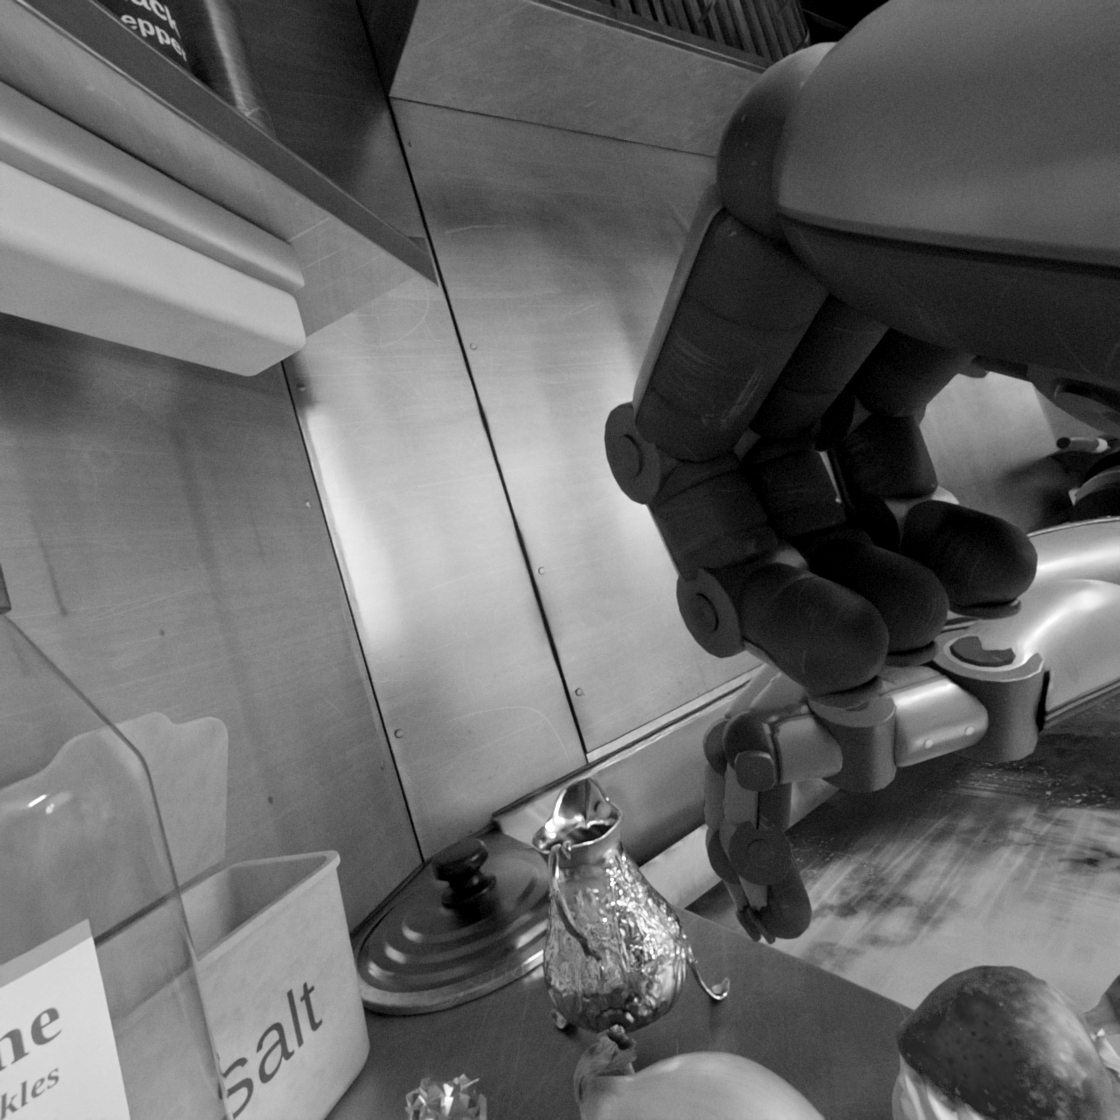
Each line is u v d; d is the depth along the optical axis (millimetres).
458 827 587
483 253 743
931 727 136
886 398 104
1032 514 1352
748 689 189
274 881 354
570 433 751
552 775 648
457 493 662
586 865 271
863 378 105
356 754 530
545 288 781
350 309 511
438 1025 333
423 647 608
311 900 310
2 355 368
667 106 878
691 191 979
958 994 175
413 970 370
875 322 85
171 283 315
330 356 622
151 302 312
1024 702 136
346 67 705
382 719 575
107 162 292
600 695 694
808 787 758
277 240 394
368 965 397
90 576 374
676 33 788
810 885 605
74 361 406
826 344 88
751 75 870
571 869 272
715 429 86
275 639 488
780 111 57
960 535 95
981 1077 161
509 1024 317
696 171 998
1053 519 1410
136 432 431
